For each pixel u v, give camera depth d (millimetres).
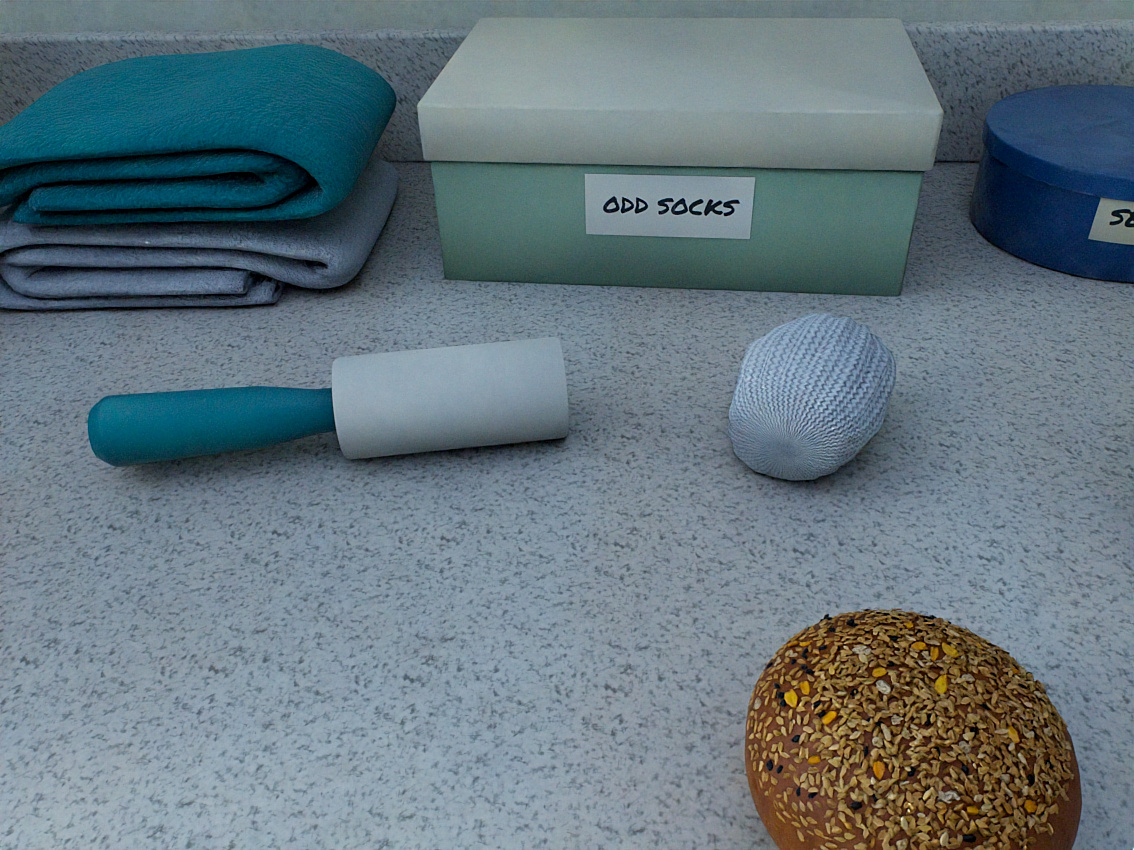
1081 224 540
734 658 351
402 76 686
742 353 508
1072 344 503
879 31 589
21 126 536
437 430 427
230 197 523
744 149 505
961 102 663
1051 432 447
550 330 532
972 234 603
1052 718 267
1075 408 460
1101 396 467
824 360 398
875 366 411
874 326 523
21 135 526
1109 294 541
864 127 490
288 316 554
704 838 298
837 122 491
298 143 515
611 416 469
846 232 528
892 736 254
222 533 413
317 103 553
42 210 526
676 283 561
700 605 372
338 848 300
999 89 655
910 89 507
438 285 576
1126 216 527
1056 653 348
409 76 685
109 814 312
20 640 371
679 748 323
